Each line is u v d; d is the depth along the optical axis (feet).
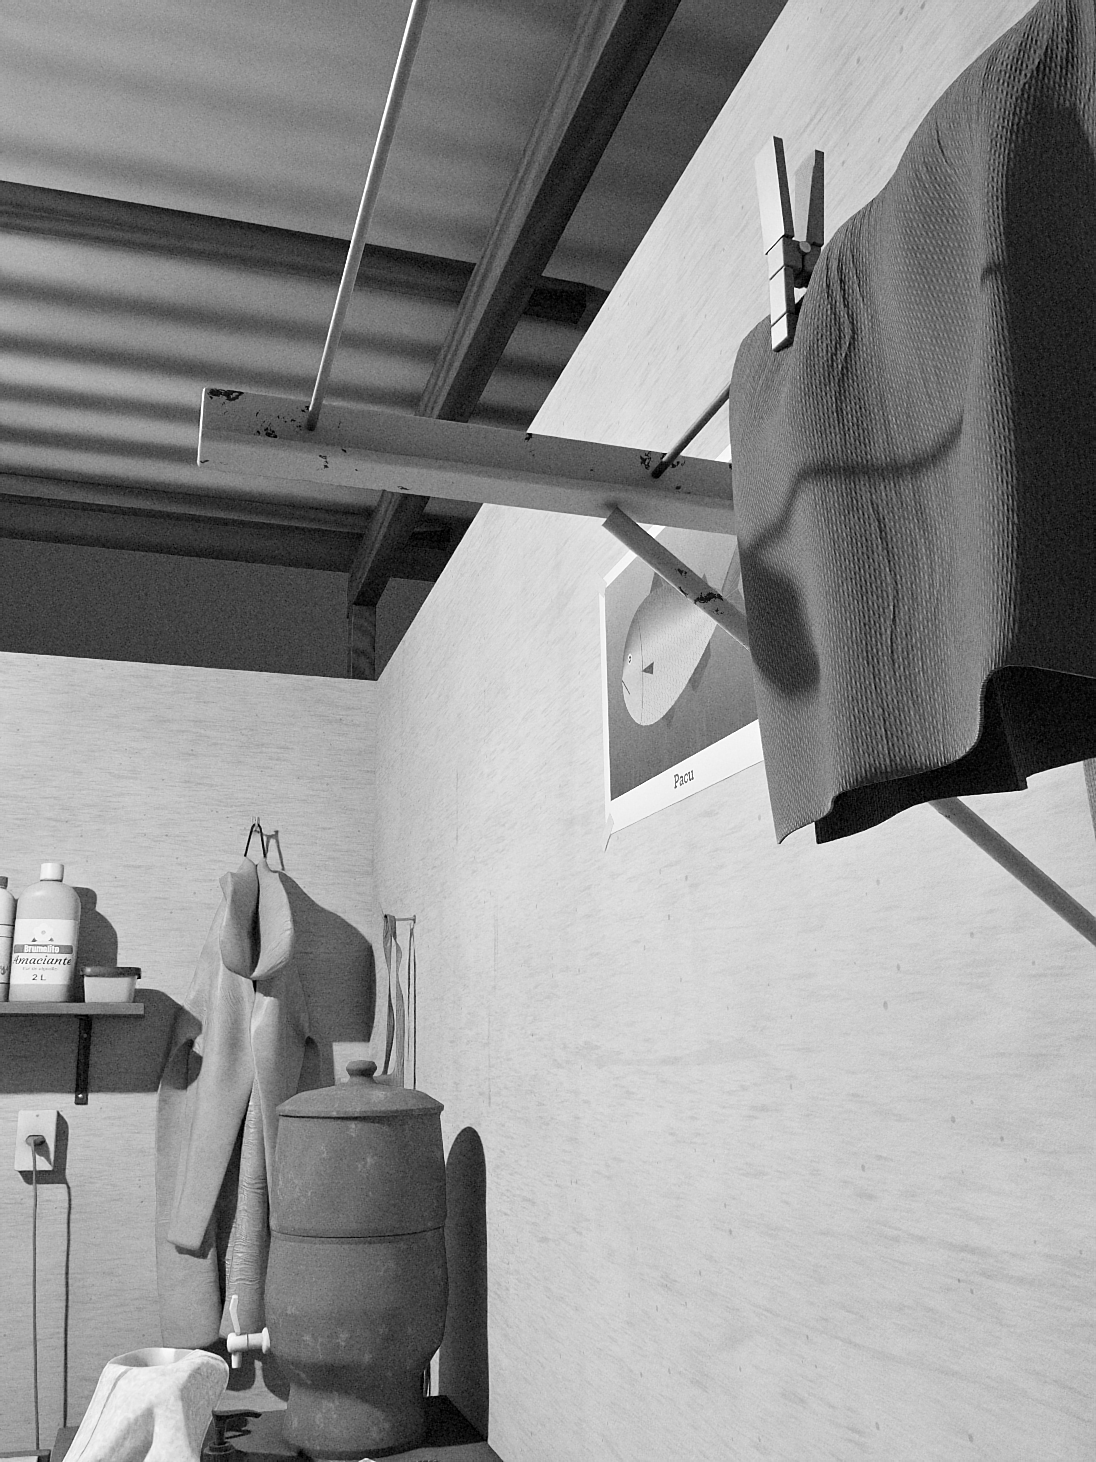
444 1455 4.998
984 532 0.724
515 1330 4.913
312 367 7.328
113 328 6.875
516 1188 5.032
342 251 6.130
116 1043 8.204
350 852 9.058
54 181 5.675
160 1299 7.824
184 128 5.369
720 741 3.433
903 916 2.524
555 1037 4.674
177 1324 7.681
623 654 4.233
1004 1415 2.102
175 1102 8.198
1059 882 2.083
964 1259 2.247
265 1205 7.908
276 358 7.223
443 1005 6.542
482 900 5.887
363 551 9.328
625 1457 3.725
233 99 5.209
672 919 3.677
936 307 0.939
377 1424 5.016
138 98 5.183
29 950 7.754
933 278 0.943
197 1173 7.825
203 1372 4.626
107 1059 8.160
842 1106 2.695
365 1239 5.107
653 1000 3.774
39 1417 7.476
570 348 7.178
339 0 4.711
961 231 0.917
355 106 5.269
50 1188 7.844
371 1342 4.999
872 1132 2.574
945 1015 2.363
